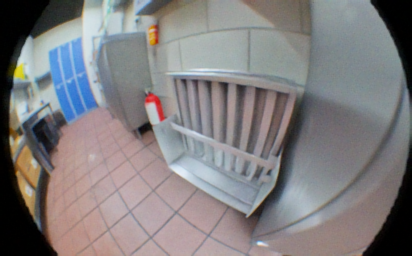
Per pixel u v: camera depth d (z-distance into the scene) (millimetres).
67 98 1211
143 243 298
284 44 305
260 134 371
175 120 607
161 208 481
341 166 64
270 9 256
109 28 434
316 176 112
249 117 367
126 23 732
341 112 86
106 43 456
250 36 362
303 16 204
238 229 387
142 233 343
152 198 526
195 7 391
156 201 513
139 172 678
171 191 576
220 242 341
